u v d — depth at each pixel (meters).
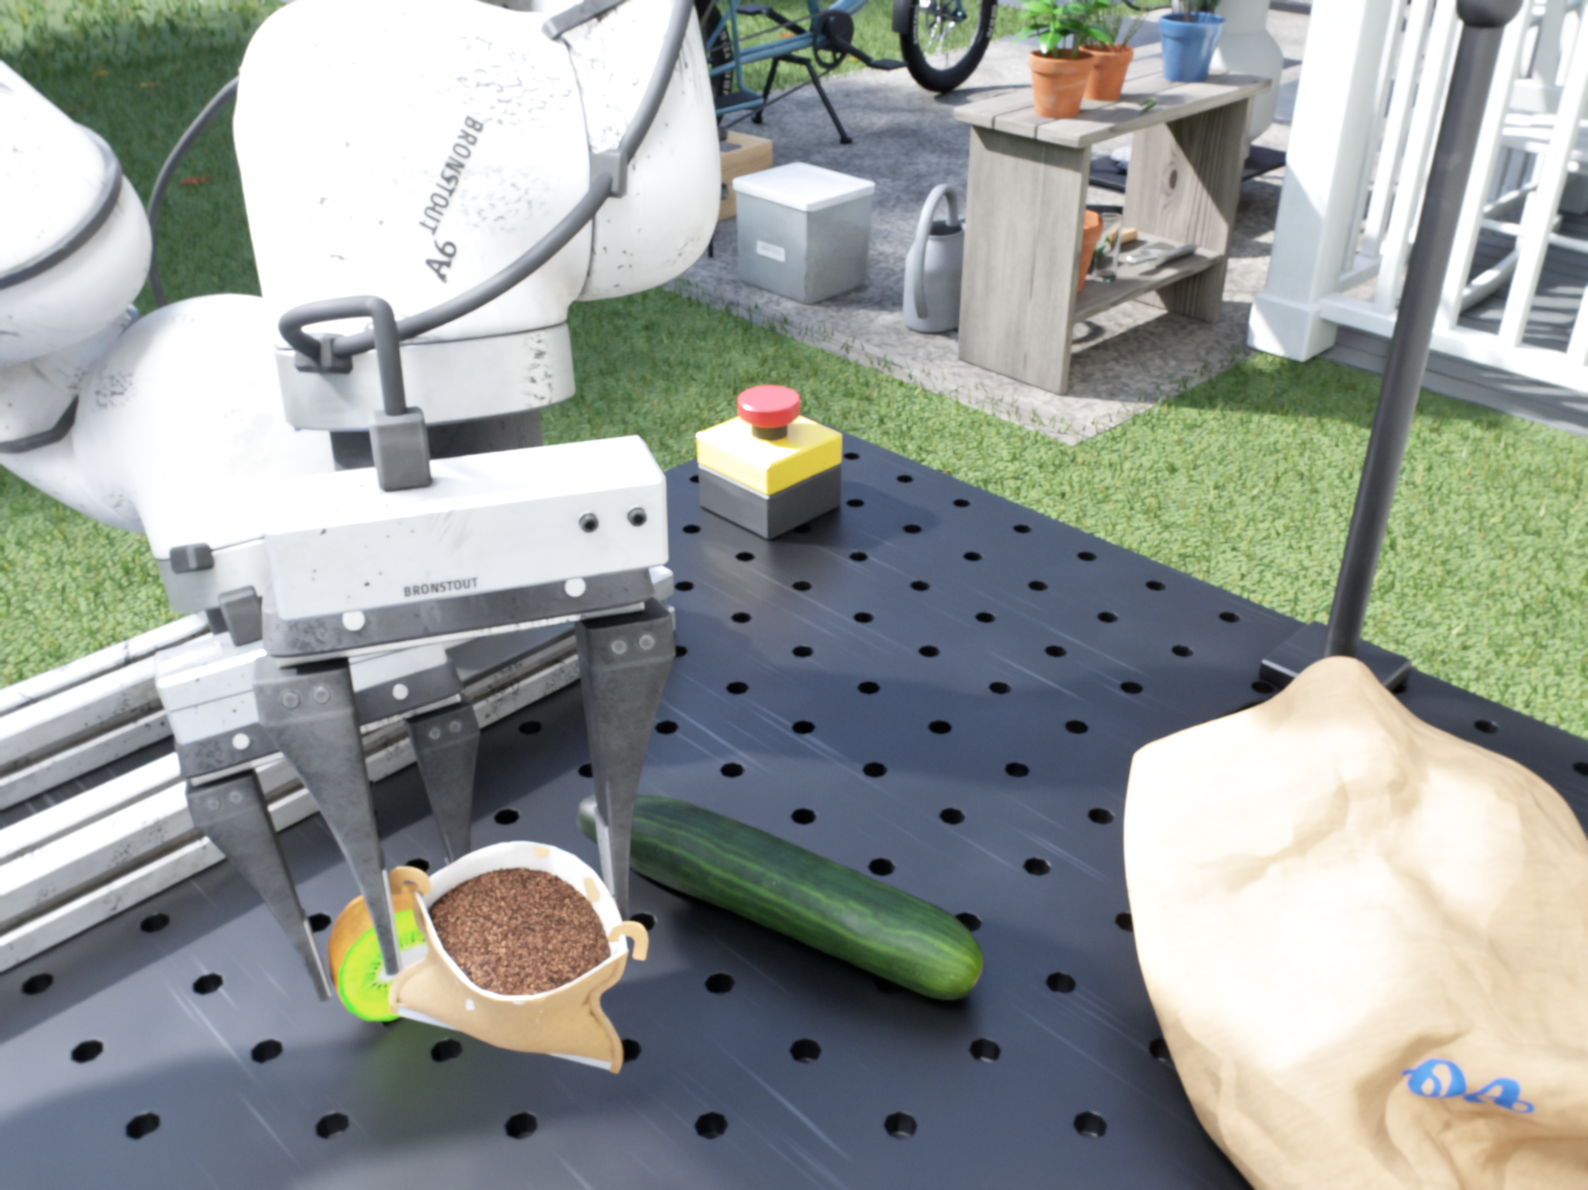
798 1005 0.604
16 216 0.443
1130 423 2.806
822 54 5.738
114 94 5.161
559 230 0.357
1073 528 0.952
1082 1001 0.606
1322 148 2.856
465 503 0.329
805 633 0.845
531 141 0.358
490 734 0.763
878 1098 0.564
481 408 0.367
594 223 0.374
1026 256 2.838
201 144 4.562
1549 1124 0.499
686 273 3.538
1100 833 0.696
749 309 3.318
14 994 0.610
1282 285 3.025
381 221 0.349
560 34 0.366
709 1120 0.561
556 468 0.343
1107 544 0.934
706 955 0.629
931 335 3.191
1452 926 0.525
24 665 2.106
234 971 0.621
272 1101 0.563
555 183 0.363
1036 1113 0.558
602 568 0.348
